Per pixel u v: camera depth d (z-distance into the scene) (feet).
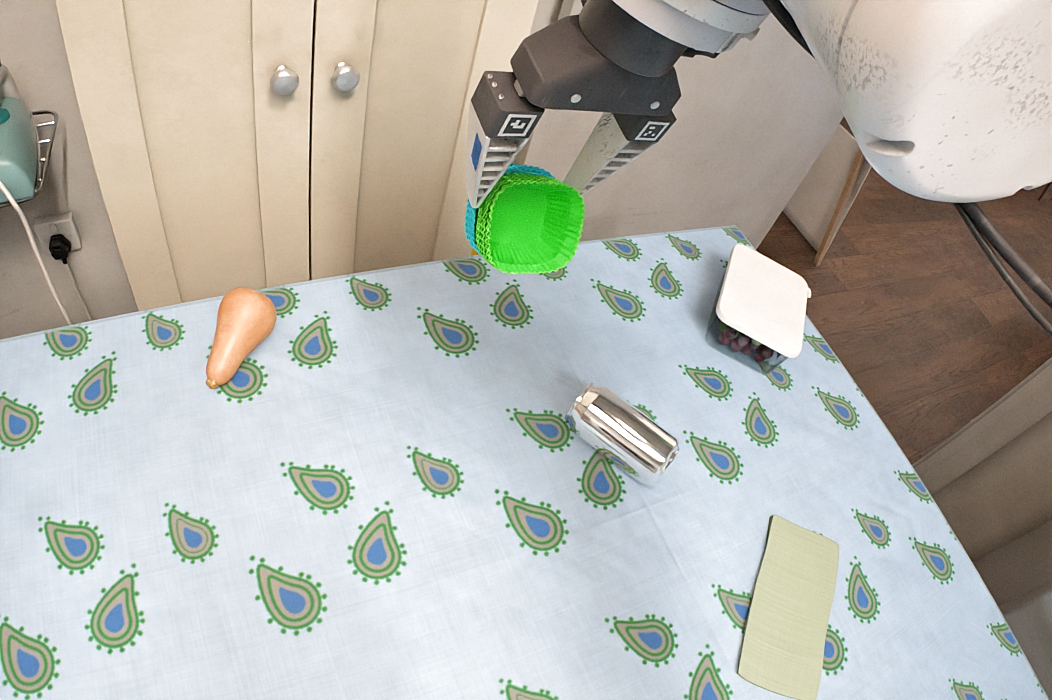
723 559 2.196
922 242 9.723
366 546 1.952
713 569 2.164
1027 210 12.756
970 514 4.575
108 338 2.167
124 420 1.994
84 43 1.745
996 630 2.227
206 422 2.072
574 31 0.977
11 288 3.906
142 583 1.697
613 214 5.457
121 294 4.447
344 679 1.688
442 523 2.060
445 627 1.852
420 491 2.111
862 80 0.404
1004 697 2.031
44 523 1.710
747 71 4.486
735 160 5.360
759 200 5.998
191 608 1.696
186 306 2.338
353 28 2.146
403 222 3.140
